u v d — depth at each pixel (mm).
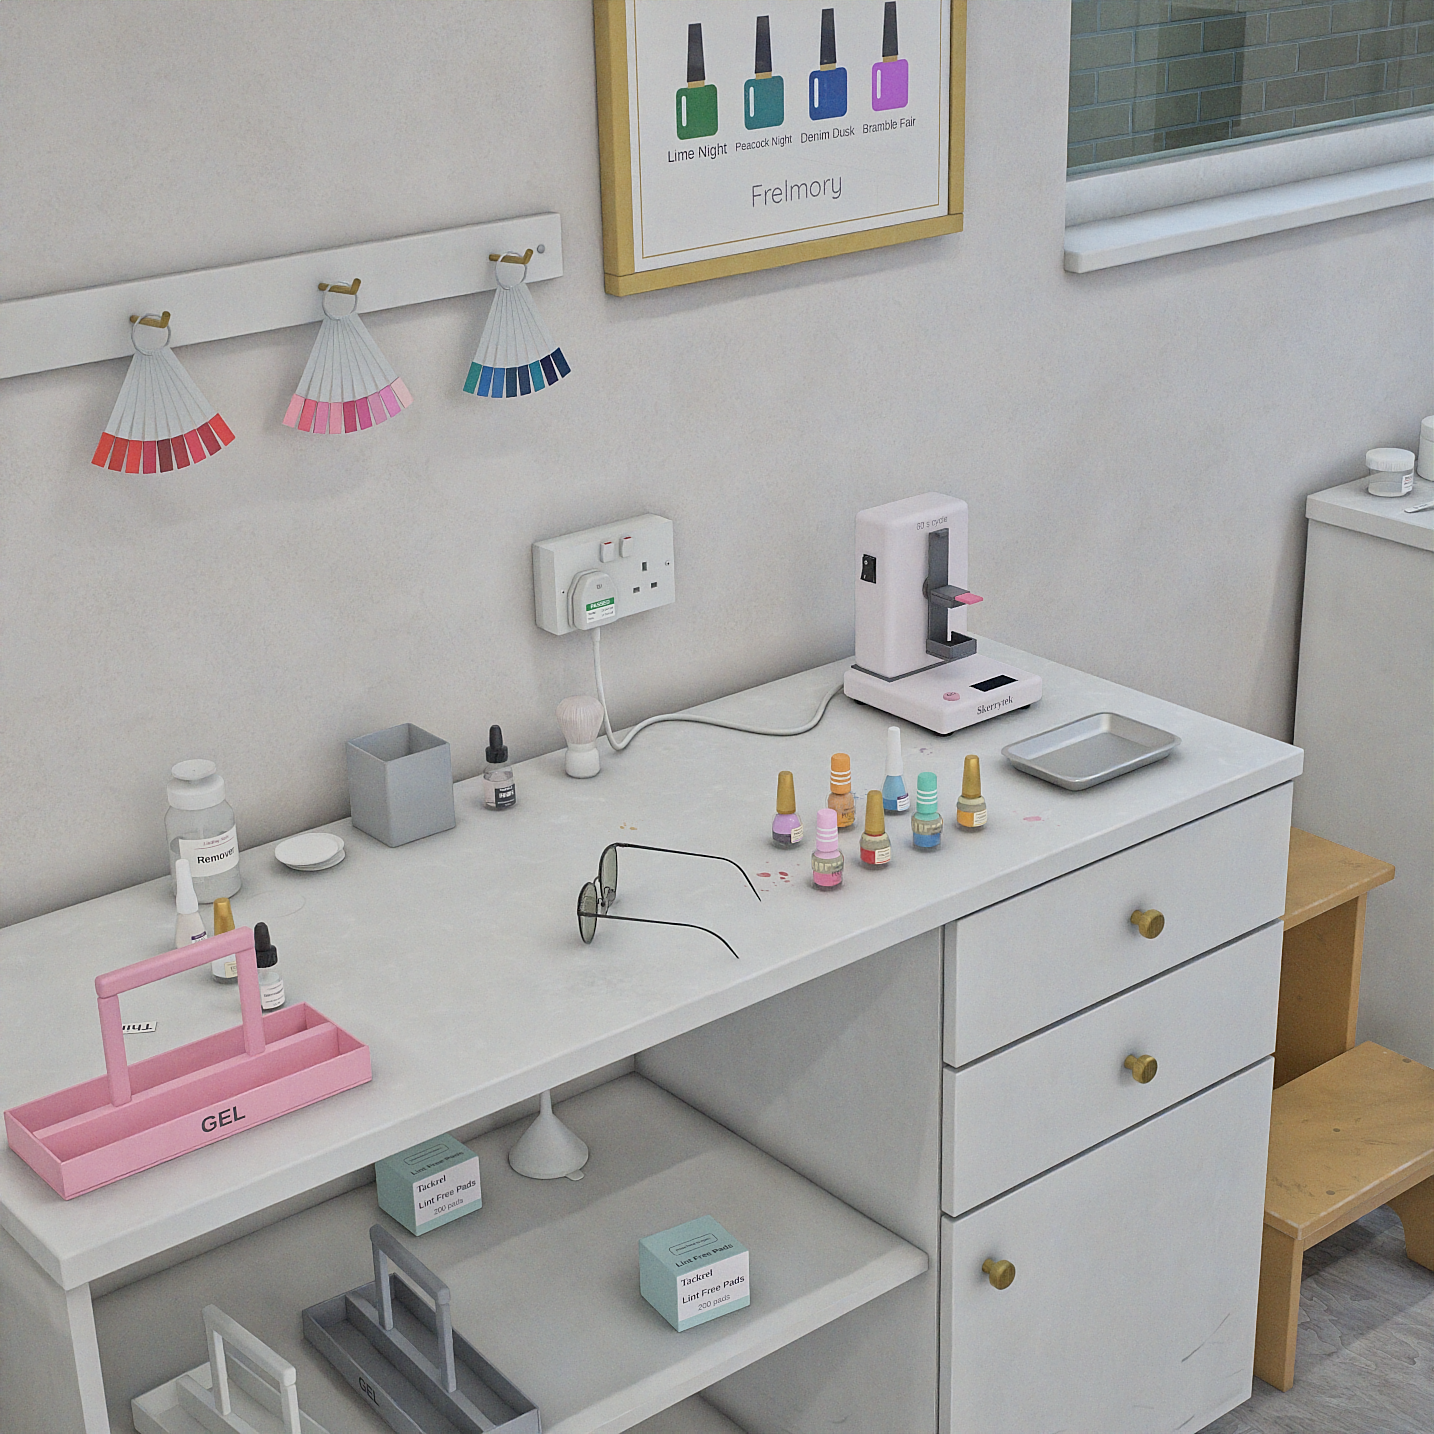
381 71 2129
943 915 2118
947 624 2513
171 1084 1786
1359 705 3149
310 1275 2281
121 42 1972
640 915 2092
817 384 2558
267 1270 2291
